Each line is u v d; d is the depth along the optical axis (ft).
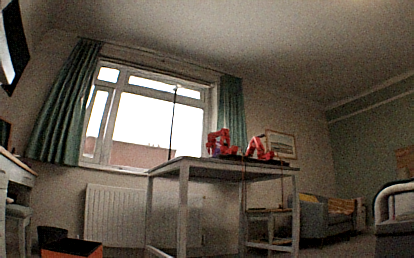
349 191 10.246
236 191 8.174
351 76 9.456
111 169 6.381
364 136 10.291
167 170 4.871
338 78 9.750
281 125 10.526
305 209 7.402
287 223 8.077
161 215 6.307
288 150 10.123
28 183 4.255
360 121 10.662
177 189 7.206
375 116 9.910
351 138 10.962
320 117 12.443
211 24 7.066
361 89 10.483
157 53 8.570
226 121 8.458
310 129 11.545
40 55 6.409
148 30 7.319
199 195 7.077
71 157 5.760
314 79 10.039
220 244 7.119
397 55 7.367
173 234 6.250
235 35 7.575
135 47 8.169
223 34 7.549
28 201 4.710
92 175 6.140
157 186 6.944
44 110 5.642
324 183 10.685
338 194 10.759
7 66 1.331
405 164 7.901
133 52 8.221
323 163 11.151
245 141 8.608
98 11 6.188
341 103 11.891
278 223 8.524
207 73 9.542
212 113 9.300
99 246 3.931
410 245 1.721
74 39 7.198
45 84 6.260
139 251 5.843
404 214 2.074
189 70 9.156
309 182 10.158
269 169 5.028
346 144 11.158
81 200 5.722
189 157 4.240
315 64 8.901
